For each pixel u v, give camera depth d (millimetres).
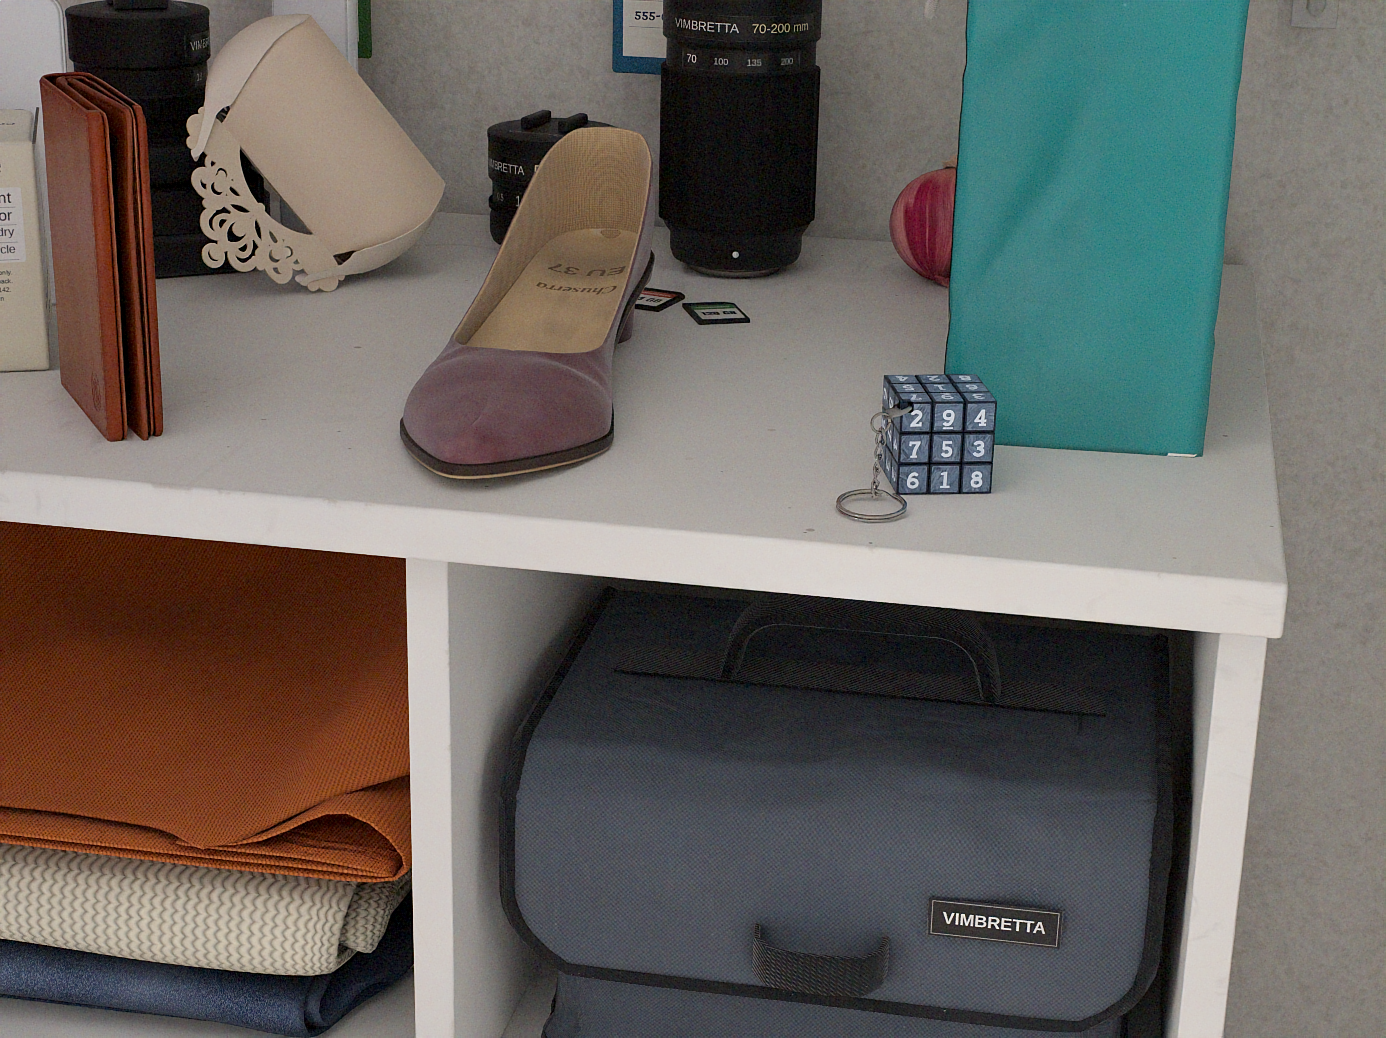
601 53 1247
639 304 1091
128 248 869
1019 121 875
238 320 1057
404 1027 998
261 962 951
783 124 1118
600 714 942
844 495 839
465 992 927
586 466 874
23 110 1011
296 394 952
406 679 996
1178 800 1046
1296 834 1317
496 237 1180
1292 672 1287
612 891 912
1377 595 1263
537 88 1260
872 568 802
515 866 917
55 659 1080
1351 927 1329
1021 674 989
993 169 879
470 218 1263
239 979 975
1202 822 822
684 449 896
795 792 897
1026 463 890
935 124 1226
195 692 1059
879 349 1036
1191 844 874
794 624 961
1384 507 1247
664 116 1137
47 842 954
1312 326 1223
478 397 862
